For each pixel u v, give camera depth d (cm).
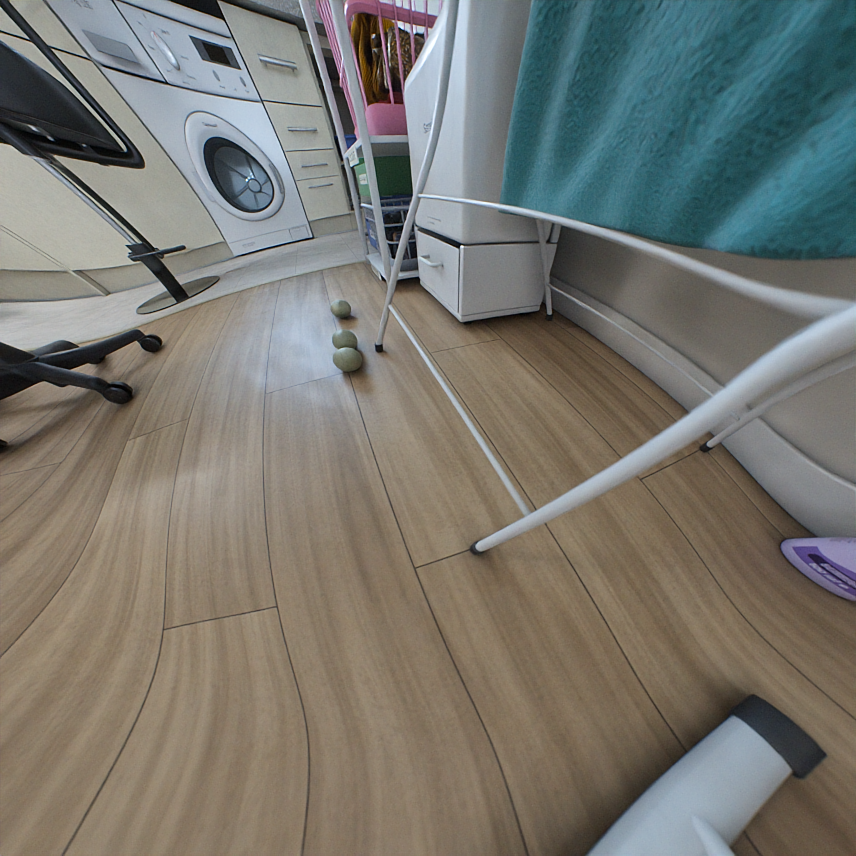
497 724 20.5
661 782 17.3
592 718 20.2
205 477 40.1
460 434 44.4
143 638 24.6
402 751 19.2
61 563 30.0
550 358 56.9
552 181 24.8
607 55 17.2
